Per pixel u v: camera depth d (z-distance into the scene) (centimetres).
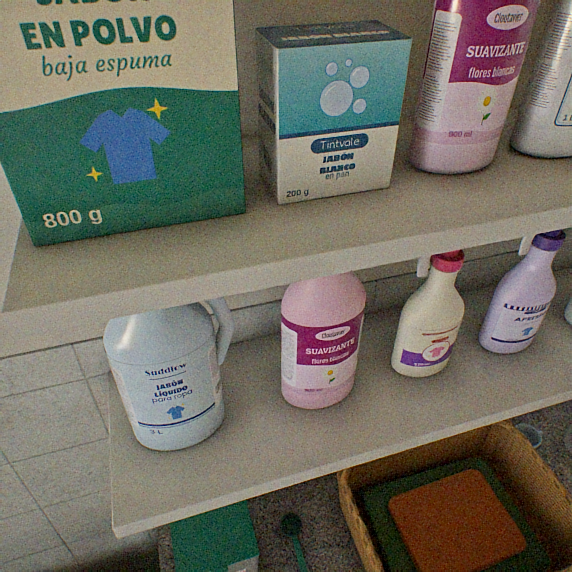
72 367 66.7
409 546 89.4
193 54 32.3
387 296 78.1
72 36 29.6
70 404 70.9
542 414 119.0
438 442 101.7
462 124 43.6
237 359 71.1
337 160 41.5
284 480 57.5
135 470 57.6
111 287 33.8
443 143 44.9
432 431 62.1
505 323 68.2
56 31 29.2
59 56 30.0
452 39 39.5
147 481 56.5
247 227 39.8
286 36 36.7
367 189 44.4
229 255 36.8
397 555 89.7
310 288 52.4
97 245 37.6
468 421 63.3
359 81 37.7
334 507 100.7
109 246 37.5
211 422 59.3
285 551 94.0
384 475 102.0
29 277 34.5
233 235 38.9
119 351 48.1
